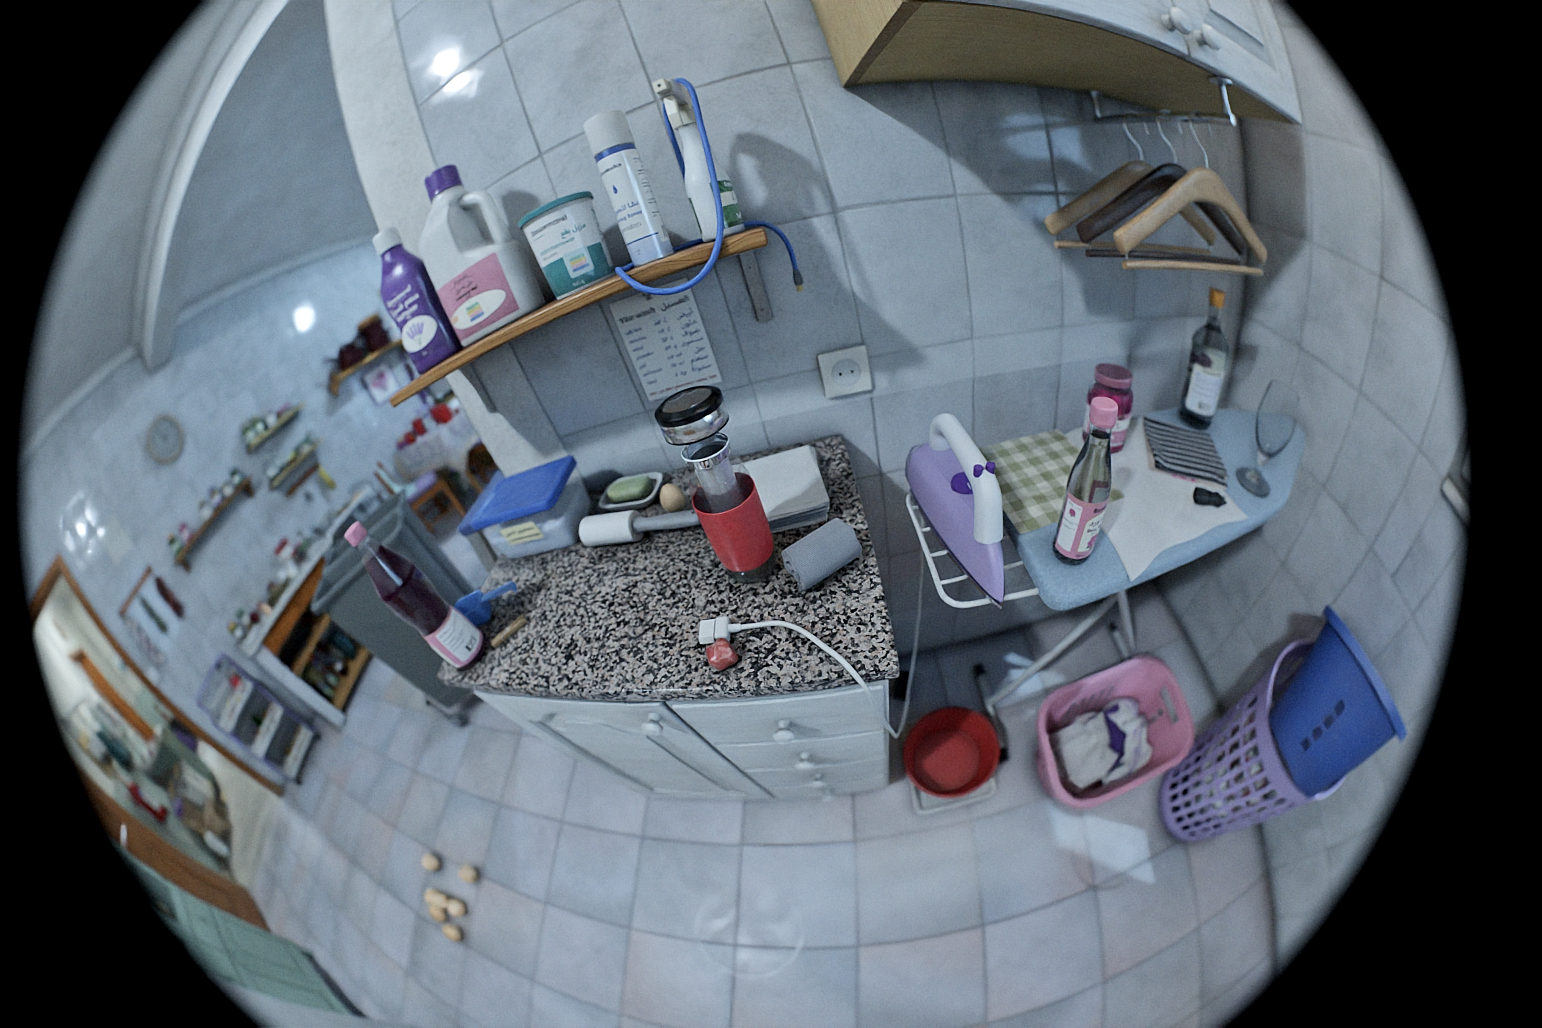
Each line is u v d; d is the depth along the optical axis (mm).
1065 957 310
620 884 818
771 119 445
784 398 725
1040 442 597
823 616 462
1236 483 351
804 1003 449
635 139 465
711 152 409
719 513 450
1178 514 380
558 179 497
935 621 1118
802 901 709
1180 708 541
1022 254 524
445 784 1152
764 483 655
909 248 550
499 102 399
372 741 1354
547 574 671
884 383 694
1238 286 412
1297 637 312
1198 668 703
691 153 400
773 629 468
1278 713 200
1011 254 528
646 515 727
